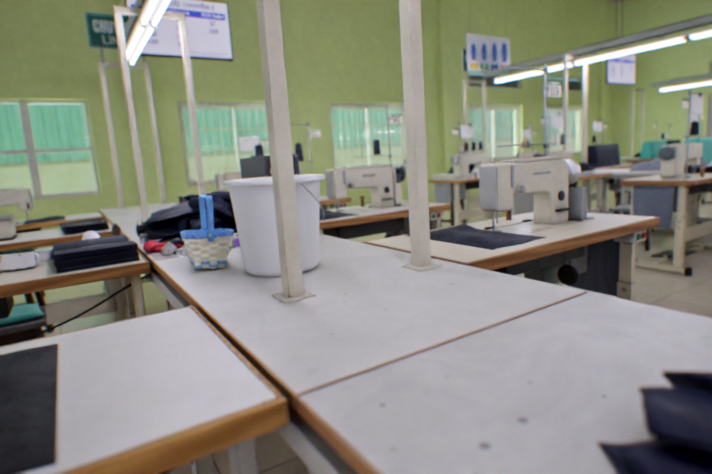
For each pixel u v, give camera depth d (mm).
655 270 3781
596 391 585
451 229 1827
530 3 10332
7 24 5458
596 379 615
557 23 10907
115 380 707
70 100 5933
